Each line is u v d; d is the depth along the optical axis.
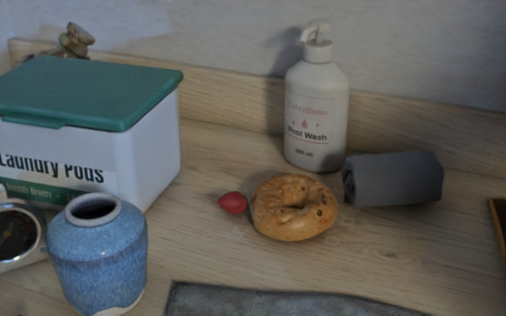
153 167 0.596
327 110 0.628
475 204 0.611
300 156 0.665
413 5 0.627
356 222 0.586
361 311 0.473
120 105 0.546
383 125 0.682
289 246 0.554
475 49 0.622
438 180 0.572
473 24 0.612
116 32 0.797
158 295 0.499
